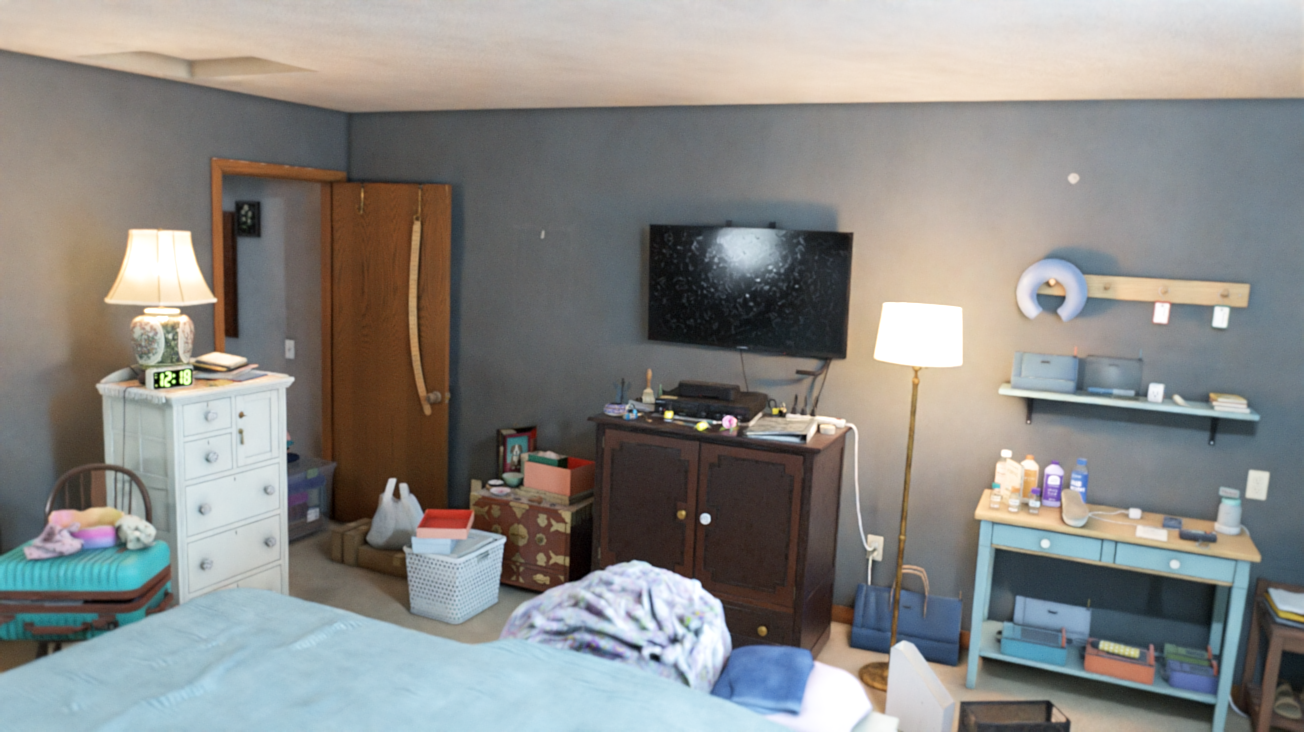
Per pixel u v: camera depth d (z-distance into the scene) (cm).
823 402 439.3
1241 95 349.4
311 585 463.6
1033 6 238.1
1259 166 355.3
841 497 440.6
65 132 390.8
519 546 458.9
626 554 407.8
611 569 281.2
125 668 236.2
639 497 402.0
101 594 296.2
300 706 220.9
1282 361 359.2
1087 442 392.5
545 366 502.1
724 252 440.0
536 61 350.7
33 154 379.6
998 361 404.1
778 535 376.9
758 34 287.4
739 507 382.8
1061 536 362.8
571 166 482.1
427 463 527.4
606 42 309.9
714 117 446.5
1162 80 328.5
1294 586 358.9
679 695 235.5
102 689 225.4
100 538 314.0
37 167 381.6
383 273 525.4
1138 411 382.9
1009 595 412.9
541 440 508.4
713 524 388.6
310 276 566.2
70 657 240.6
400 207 515.4
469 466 530.9
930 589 427.5
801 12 256.9
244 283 590.6
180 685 226.4
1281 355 359.1
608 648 262.5
